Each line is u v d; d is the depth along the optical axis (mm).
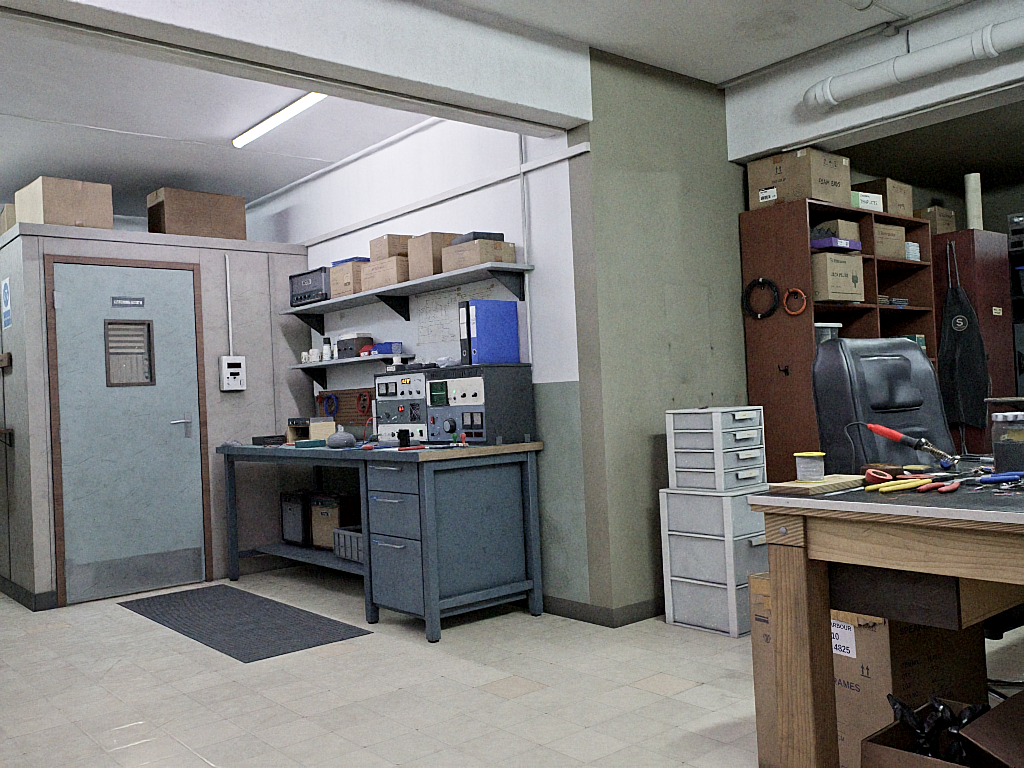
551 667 3604
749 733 2831
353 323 5880
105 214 5582
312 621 4553
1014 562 1577
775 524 1927
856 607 1897
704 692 3227
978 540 1621
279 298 6183
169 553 5635
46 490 5214
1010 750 1754
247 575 5927
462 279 4742
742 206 4919
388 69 3466
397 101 3776
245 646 4139
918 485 1886
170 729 3120
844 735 2305
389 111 4999
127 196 6671
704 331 4664
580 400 4276
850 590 1907
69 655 4162
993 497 1739
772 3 3839
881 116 4198
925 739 1904
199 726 3134
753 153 4735
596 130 4213
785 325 4666
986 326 5440
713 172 4768
